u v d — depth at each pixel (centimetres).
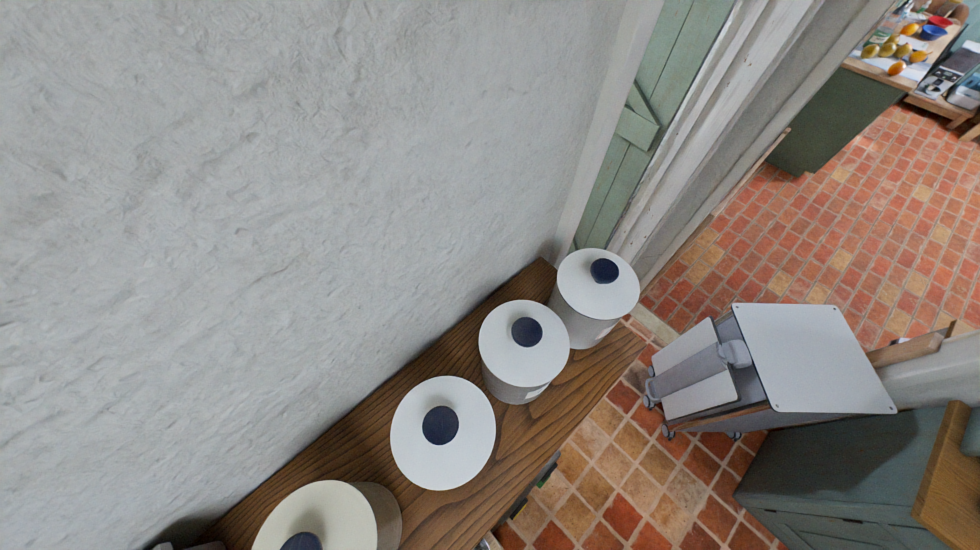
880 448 131.6
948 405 120.7
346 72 18.8
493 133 31.1
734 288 247.7
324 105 19.2
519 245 54.3
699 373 145.6
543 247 63.9
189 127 15.8
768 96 110.5
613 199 162.3
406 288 38.4
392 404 49.0
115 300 18.3
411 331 47.2
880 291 249.6
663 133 125.6
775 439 187.9
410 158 26.2
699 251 264.0
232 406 30.6
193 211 18.1
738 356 128.9
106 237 16.2
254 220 20.7
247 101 16.6
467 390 37.5
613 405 203.7
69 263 15.9
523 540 169.6
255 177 19.2
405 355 51.2
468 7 21.4
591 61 34.8
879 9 84.1
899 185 307.2
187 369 24.4
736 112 109.3
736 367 131.9
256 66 15.9
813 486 143.3
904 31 264.6
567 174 48.8
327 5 16.4
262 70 16.2
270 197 20.5
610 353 53.7
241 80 15.9
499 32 24.3
